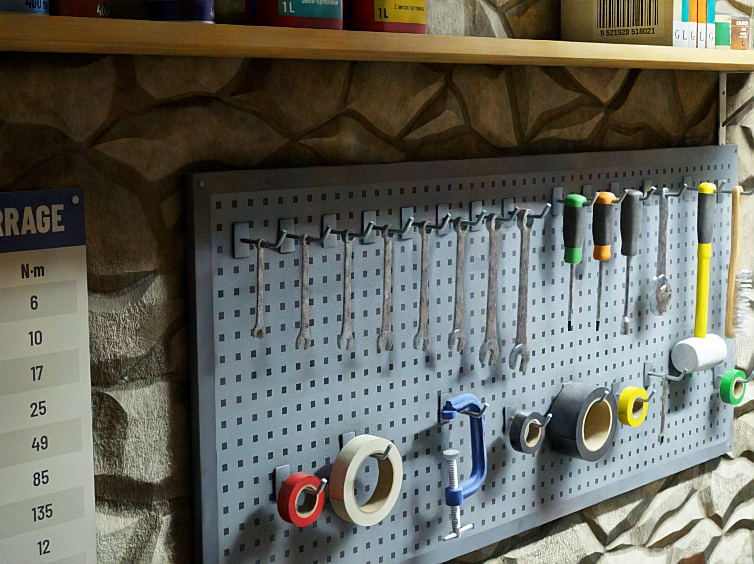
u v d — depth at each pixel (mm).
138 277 1602
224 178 1662
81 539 1562
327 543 1839
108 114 1555
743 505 2756
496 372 2088
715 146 2533
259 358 1724
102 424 1579
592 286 2264
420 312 1901
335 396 1831
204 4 1413
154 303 1622
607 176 2274
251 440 1724
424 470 1978
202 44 1353
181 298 1652
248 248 1693
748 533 2780
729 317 2550
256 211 1703
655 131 2414
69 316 1529
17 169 1473
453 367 2011
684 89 2477
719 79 2555
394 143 1914
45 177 1500
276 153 1750
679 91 2464
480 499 2081
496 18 2062
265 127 1733
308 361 1789
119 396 1594
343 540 1862
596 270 2270
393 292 1902
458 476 2037
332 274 1811
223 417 1687
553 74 2179
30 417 1500
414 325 1940
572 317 2228
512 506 2142
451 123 2002
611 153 2279
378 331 1885
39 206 1490
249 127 1713
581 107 2242
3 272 1463
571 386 2202
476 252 2032
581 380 2260
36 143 1488
